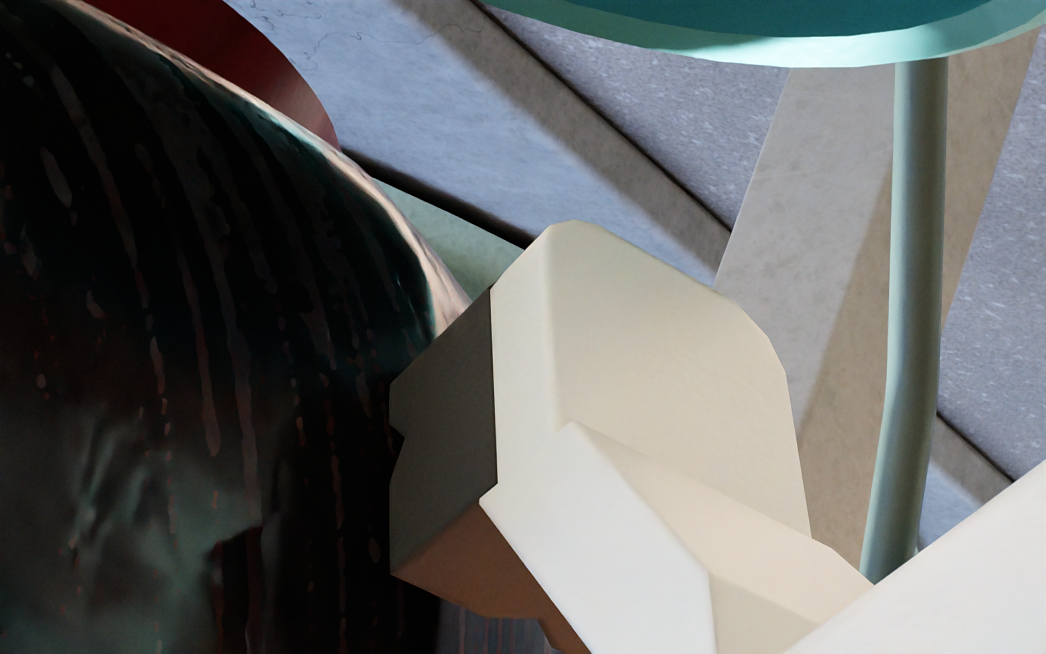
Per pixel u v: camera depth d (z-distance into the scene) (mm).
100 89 149
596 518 124
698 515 125
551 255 141
